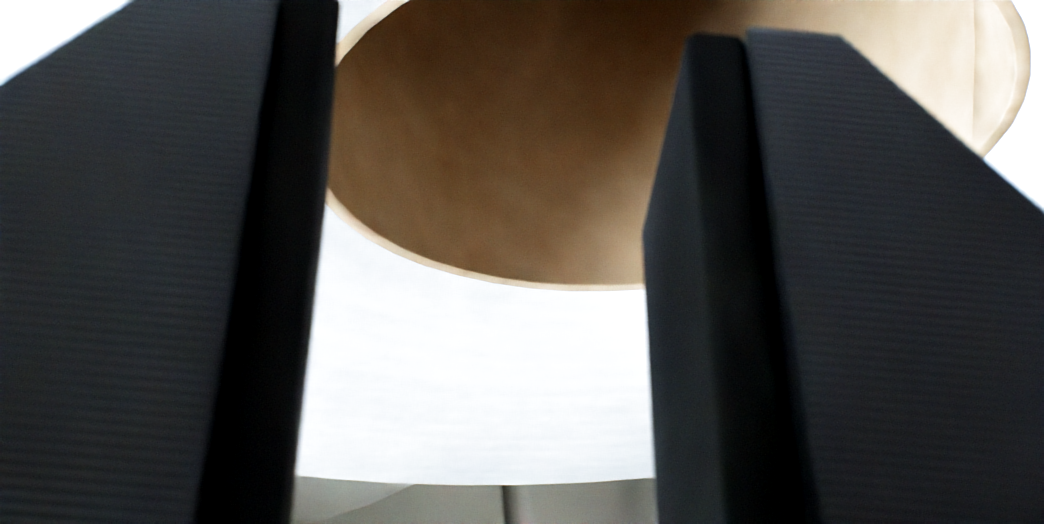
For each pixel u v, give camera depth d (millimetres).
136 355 51
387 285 142
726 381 55
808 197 59
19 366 50
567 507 313
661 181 68
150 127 58
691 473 57
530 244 145
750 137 62
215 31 62
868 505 50
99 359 51
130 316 52
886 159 61
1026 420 53
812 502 51
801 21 151
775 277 58
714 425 55
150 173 56
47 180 56
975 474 51
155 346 51
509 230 145
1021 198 61
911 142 62
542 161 149
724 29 153
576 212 147
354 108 137
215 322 52
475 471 176
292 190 58
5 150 56
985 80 131
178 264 54
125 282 53
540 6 155
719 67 64
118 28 61
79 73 59
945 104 136
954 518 50
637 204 148
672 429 61
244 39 62
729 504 52
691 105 63
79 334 51
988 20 130
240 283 55
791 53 65
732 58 65
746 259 58
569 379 159
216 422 52
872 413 53
